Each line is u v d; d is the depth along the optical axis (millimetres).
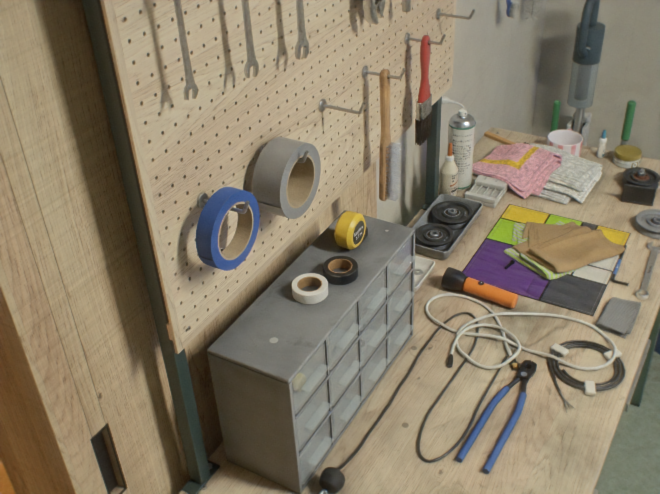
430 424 1410
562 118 3019
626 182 2010
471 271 1766
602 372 1496
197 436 1268
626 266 1758
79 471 1121
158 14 907
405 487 1303
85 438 1114
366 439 1389
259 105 1139
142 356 1181
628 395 1503
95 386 1104
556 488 1288
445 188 2005
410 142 2029
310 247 1422
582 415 1412
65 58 907
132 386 1179
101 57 896
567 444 1360
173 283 1067
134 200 1005
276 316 1270
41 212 936
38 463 1197
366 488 1304
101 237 1037
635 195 1949
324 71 1279
